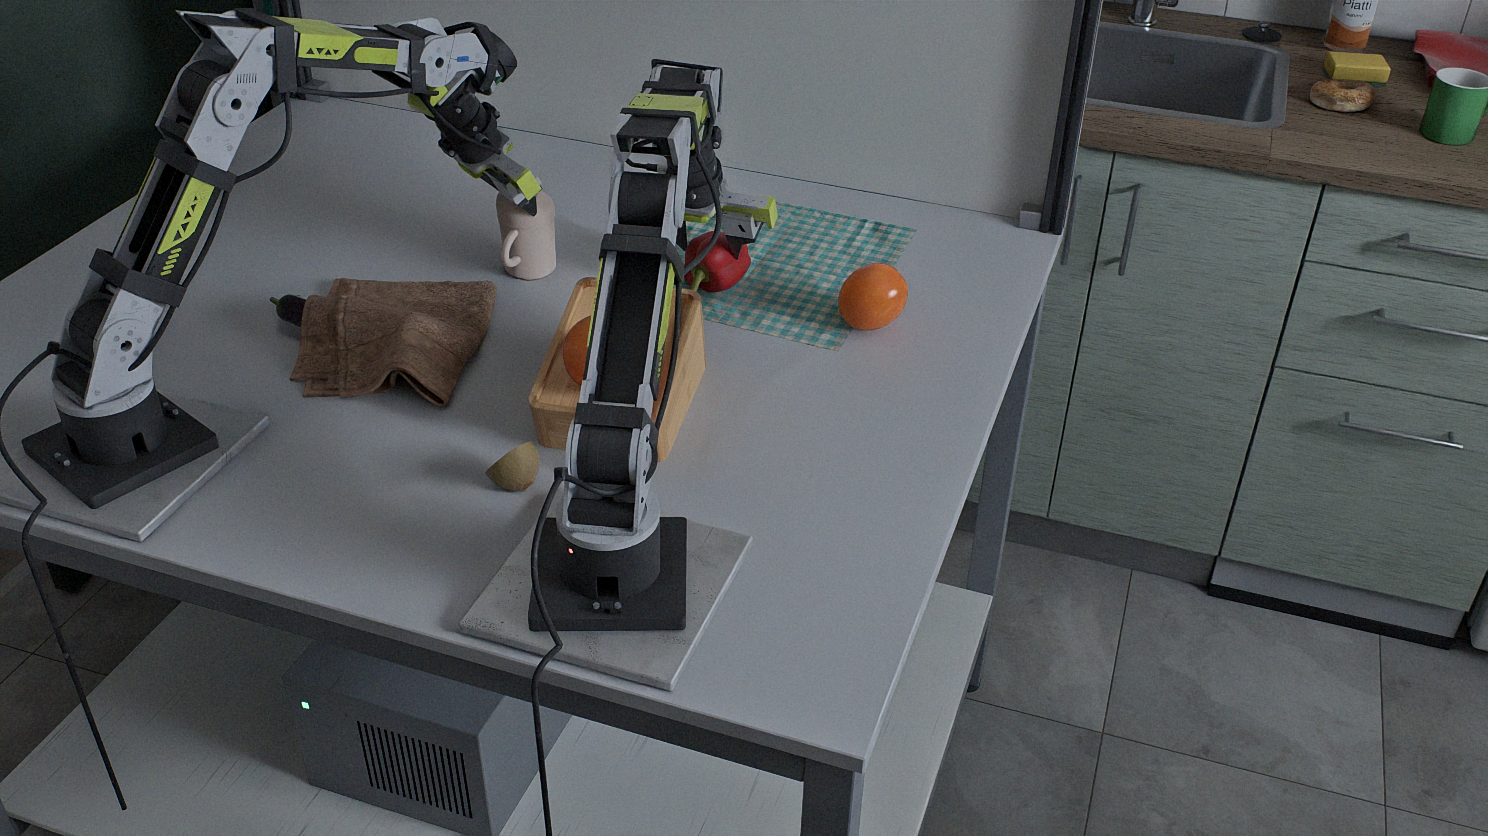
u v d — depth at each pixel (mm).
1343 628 2577
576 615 1264
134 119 2464
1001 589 2642
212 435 1468
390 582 1333
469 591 1326
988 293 1792
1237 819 2222
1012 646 2521
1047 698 2421
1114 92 2587
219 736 2011
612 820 1908
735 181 2033
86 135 2364
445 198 1970
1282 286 2232
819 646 1277
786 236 1900
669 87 1489
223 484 1447
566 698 1278
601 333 1326
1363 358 2256
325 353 1614
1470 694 2451
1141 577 2678
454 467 1478
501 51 1610
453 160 2068
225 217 1911
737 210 1665
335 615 1309
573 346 1435
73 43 2296
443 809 1865
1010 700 2416
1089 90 2600
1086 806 2236
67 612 2537
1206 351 2338
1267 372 2324
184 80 1372
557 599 1280
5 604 2550
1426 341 2206
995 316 1747
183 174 1420
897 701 2094
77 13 2291
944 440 1536
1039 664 2486
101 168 2413
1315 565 2504
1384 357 2243
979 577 2274
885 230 1920
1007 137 1899
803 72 1946
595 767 1981
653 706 1227
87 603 2557
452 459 1489
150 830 1878
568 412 1455
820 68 1935
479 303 1713
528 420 1548
